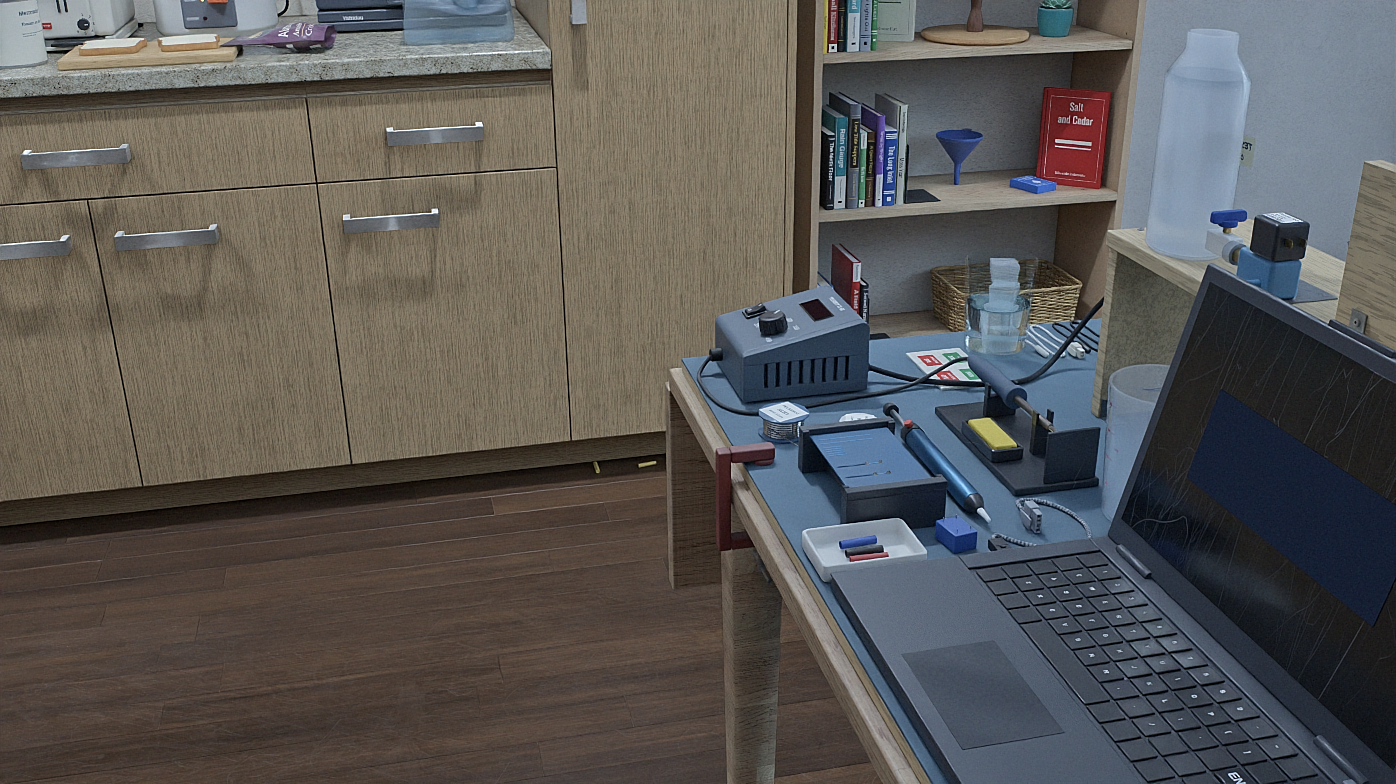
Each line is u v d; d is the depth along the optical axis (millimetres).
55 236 2392
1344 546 803
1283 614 845
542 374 2708
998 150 3410
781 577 1058
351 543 2604
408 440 2698
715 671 2199
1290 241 1004
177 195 2413
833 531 1058
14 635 2316
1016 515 1103
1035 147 3431
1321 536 822
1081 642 906
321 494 2796
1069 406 1305
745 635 1483
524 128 2509
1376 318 939
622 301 2687
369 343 2601
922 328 3413
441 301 2602
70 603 2411
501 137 2505
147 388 2536
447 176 2511
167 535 2641
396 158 2476
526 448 2870
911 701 848
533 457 2882
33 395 2492
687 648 2261
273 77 2358
